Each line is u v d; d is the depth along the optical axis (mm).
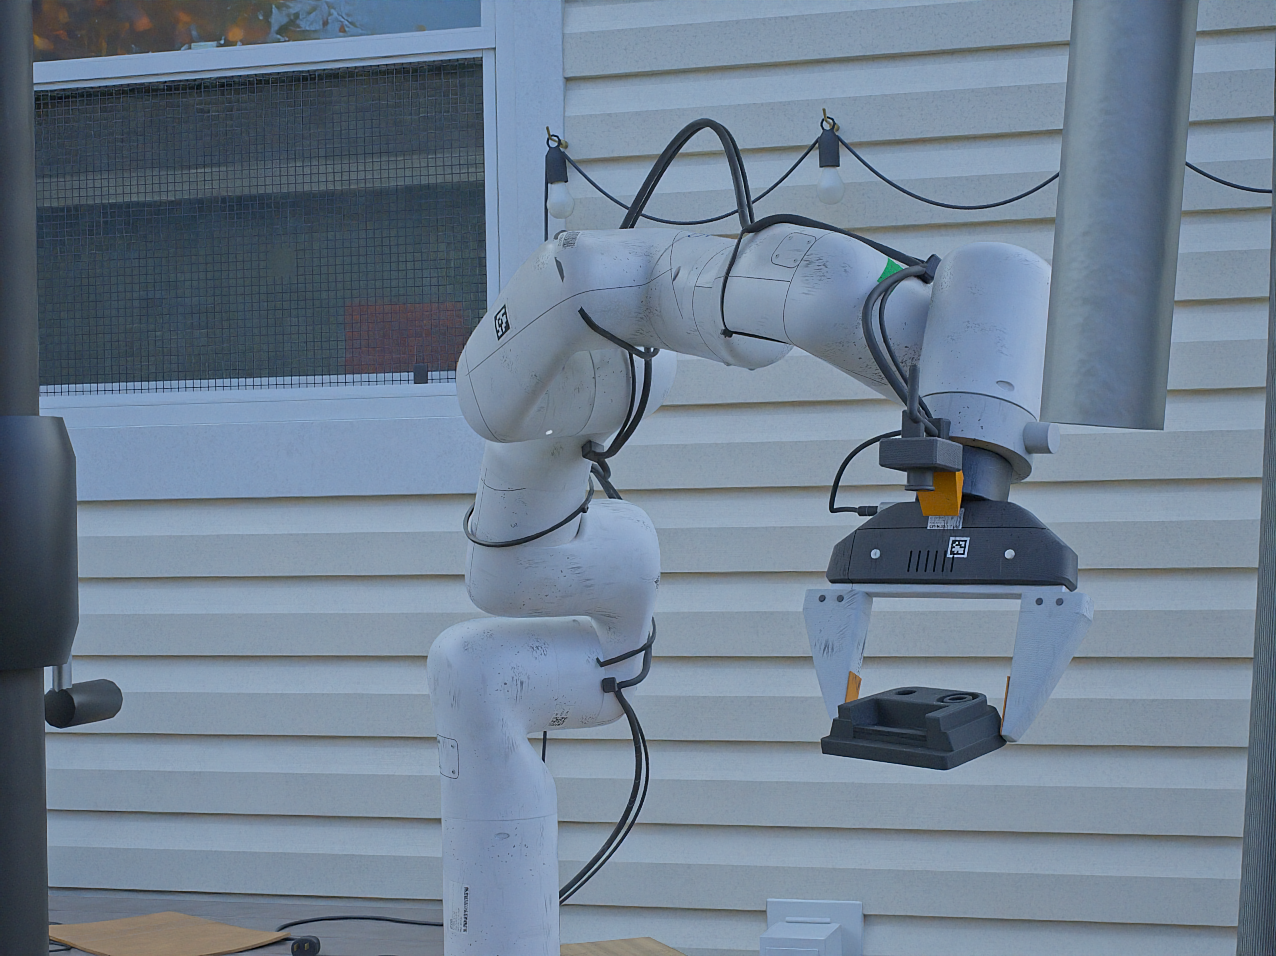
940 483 1326
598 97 3195
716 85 3149
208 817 3369
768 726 3120
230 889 3346
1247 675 2952
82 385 3430
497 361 1651
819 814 3100
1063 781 3011
